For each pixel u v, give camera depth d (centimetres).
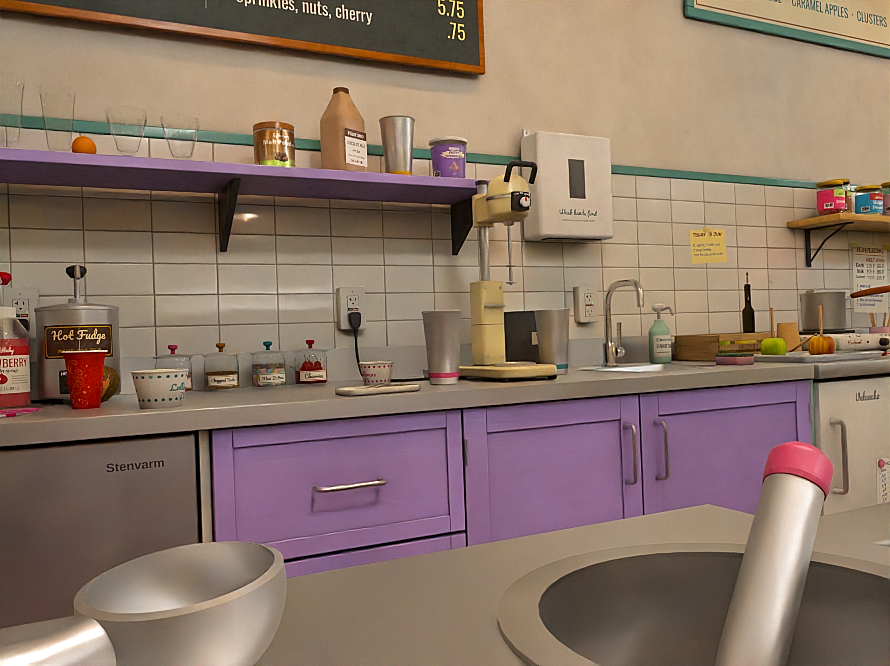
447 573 36.0
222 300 198.5
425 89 226.8
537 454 167.5
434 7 224.0
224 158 199.5
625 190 258.5
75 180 175.4
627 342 253.1
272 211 204.9
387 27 217.2
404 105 223.6
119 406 148.0
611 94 257.8
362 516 149.2
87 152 165.4
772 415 200.2
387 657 26.7
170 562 27.1
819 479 35.5
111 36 188.8
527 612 29.9
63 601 126.4
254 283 202.3
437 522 155.8
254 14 200.4
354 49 212.6
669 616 37.1
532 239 235.7
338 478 147.2
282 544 141.6
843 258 307.2
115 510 130.3
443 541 156.3
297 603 32.6
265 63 205.7
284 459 142.7
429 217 225.5
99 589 24.9
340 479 147.4
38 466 125.3
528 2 243.7
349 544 147.4
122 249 188.1
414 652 27.1
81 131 184.3
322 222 210.9
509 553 38.9
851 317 308.7
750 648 31.5
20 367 156.3
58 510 126.4
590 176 237.6
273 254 204.7
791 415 203.3
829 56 307.5
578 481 172.2
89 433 126.6
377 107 219.8
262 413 139.3
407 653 27.0
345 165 196.4
